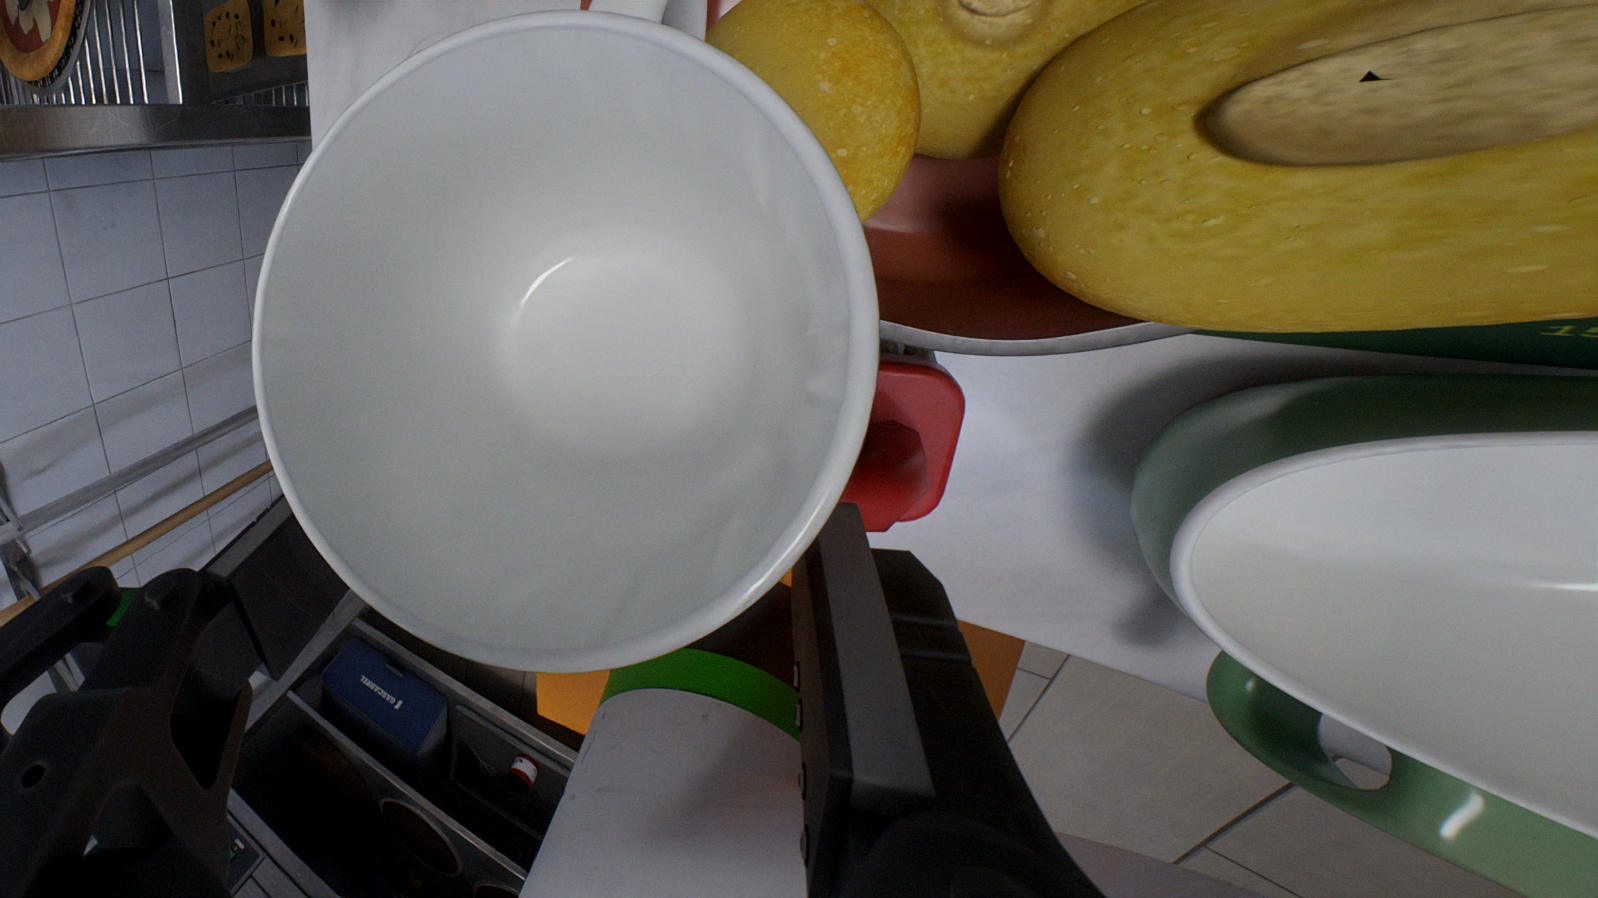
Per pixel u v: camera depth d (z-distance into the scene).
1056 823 0.712
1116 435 0.130
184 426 1.117
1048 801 0.713
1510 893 0.519
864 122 0.099
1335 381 0.093
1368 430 0.082
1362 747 0.118
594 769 0.228
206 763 0.064
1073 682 0.665
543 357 0.143
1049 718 0.693
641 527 0.096
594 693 0.389
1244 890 0.102
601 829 0.193
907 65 0.097
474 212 0.123
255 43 0.751
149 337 1.018
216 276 1.127
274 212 1.234
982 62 0.099
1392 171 0.054
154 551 1.096
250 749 1.461
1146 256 0.069
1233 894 0.100
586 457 0.131
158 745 0.054
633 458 0.124
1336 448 0.083
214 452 1.195
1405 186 0.053
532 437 0.139
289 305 0.096
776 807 0.163
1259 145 0.057
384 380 0.117
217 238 1.114
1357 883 0.564
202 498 1.068
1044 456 0.144
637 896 0.159
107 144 0.337
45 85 0.525
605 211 0.127
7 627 0.074
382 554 0.078
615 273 0.134
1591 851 0.084
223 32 0.778
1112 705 0.641
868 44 0.097
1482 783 0.086
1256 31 0.060
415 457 0.110
